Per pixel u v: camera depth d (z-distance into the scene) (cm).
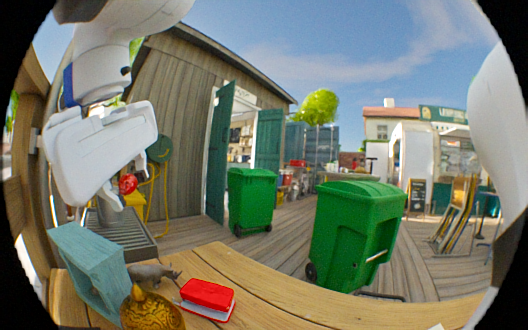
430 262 85.5
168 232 156.0
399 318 14.0
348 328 16.4
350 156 694.9
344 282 74.7
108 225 51.0
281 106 414.3
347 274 73.8
